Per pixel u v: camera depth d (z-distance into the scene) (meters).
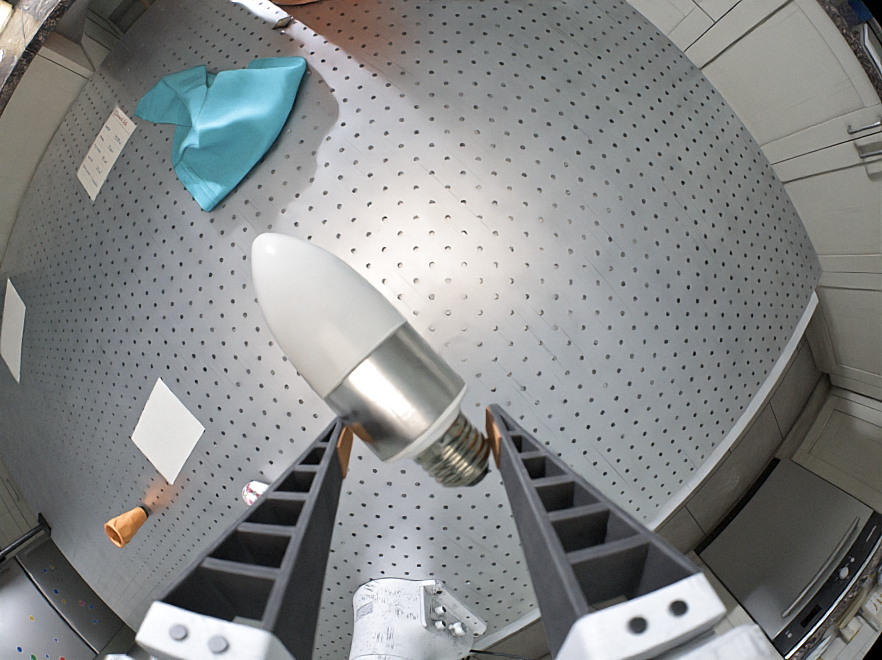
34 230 0.432
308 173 0.413
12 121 0.283
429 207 0.414
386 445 0.122
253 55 0.394
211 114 0.373
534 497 0.089
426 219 0.415
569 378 0.430
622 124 0.392
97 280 0.437
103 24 0.795
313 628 0.068
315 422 0.446
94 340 0.448
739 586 0.798
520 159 0.404
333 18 0.385
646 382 0.428
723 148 0.385
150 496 0.476
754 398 0.428
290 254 0.126
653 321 0.419
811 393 1.116
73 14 0.304
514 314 0.424
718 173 0.391
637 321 0.420
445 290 0.424
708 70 0.691
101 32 0.670
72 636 0.628
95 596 0.945
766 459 1.158
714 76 0.689
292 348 0.124
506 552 0.460
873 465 0.531
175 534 0.482
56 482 0.496
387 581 0.464
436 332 0.429
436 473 0.130
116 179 0.418
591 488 0.089
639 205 0.404
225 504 0.467
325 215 0.418
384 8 0.382
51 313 0.448
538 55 0.385
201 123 0.364
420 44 0.389
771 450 1.153
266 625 0.050
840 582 0.379
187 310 0.436
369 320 0.123
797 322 0.408
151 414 0.455
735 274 0.406
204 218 0.422
